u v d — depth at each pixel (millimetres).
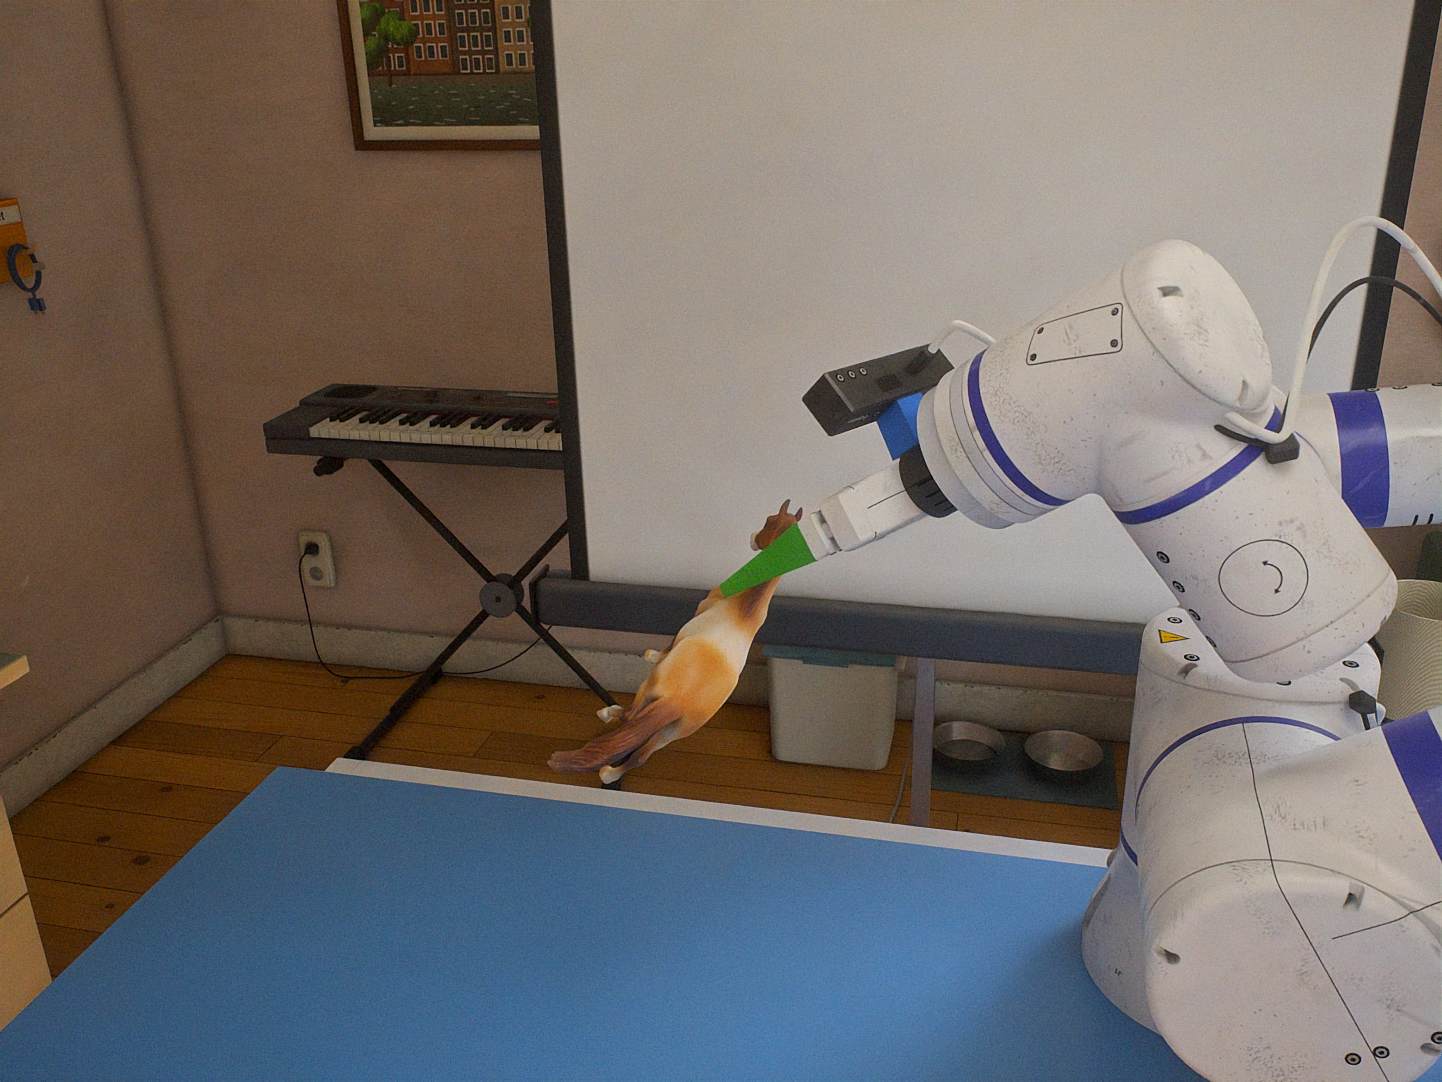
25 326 2696
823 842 1161
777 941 1035
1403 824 665
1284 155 1382
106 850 2610
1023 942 1028
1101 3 1370
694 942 1037
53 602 2828
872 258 1527
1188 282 623
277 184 2925
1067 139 1427
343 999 984
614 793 1249
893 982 988
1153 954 698
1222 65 1364
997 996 971
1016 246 1482
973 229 1487
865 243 1522
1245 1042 698
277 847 1172
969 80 1429
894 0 1417
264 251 2995
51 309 2765
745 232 1551
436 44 2708
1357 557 652
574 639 3187
